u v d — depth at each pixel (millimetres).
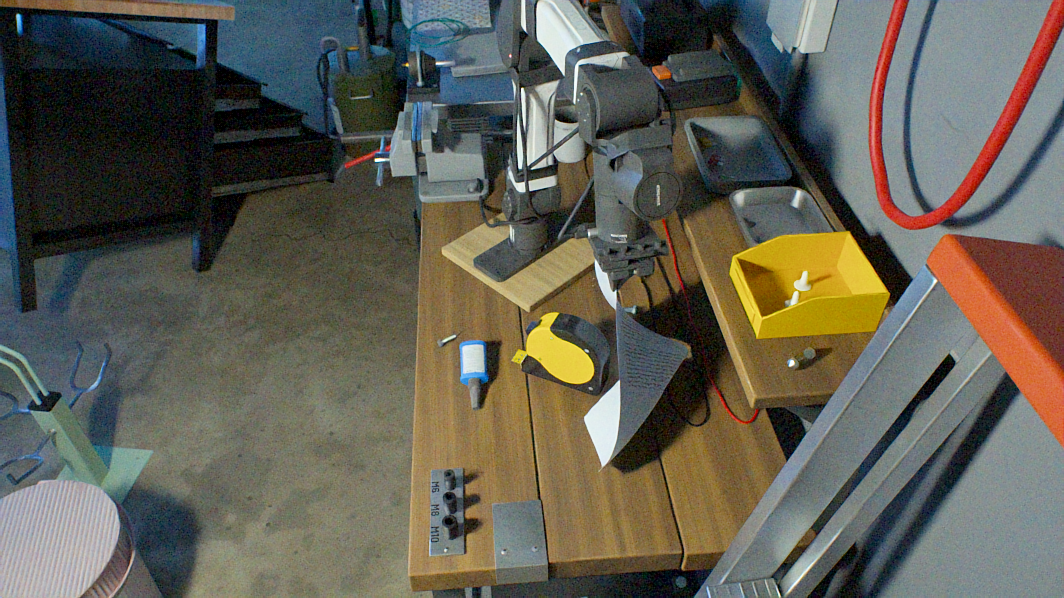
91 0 1899
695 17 1216
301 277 2524
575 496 956
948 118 712
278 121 2618
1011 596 668
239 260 2595
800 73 1010
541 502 952
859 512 732
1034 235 611
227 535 1827
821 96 968
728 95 1122
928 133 744
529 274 1249
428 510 944
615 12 1390
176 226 2391
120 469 1966
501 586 1348
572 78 842
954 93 701
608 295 1074
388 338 2307
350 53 2948
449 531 897
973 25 670
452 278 1268
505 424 1041
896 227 811
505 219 1361
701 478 972
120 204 2260
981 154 582
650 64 1233
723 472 978
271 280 2515
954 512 741
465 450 1010
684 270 1273
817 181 993
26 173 1980
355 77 2809
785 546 807
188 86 2280
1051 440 607
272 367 2227
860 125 874
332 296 2452
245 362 2244
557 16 889
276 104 2748
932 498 777
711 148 1036
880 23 819
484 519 934
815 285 825
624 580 1352
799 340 770
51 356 2276
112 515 1483
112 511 1491
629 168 793
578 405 1064
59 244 2122
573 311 1205
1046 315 505
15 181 1967
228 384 2181
